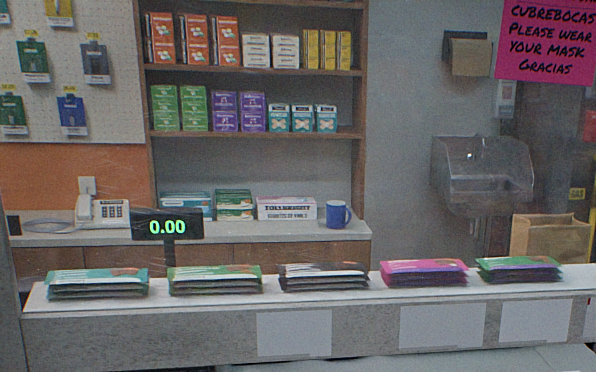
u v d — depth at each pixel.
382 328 1.370
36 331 1.229
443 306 1.380
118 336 1.263
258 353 1.332
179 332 1.285
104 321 1.247
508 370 2.036
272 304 1.319
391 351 1.394
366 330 1.364
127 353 1.278
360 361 2.036
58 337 1.241
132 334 1.267
